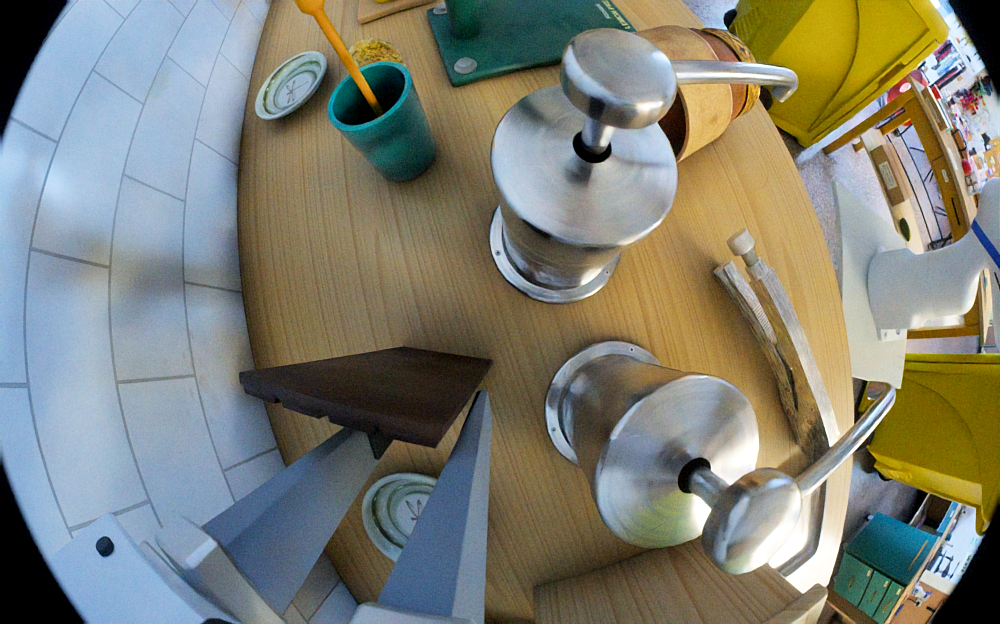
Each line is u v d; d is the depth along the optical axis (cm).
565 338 23.4
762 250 23.5
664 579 16.9
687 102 15.2
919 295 21.4
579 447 15.1
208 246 20.7
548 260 15.8
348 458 9.0
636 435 10.9
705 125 16.8
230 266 23.4
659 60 6.7
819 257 23.2
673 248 23.7
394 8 26.6
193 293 18.1
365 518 20.2
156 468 9.9
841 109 78.0
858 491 96.3
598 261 15.1
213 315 20.1
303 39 27.9
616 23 25.0
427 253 24.3
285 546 5.2
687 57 14.5
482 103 25.5
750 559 5.3
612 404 13.2
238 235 25.3
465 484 6.7
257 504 5.2
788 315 17.5
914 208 111.5
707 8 129.3
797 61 75.3
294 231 25.0
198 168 19.5
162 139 14.3
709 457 10.2
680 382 11.1
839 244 34.9
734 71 7.1
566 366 22.8
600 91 6.8
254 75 27.7
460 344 23.6
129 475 7.5
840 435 21.2
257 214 25.4
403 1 26.3
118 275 10.4
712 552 5.8
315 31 27.9
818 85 78.5
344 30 27.5
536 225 11.8
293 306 24.3
